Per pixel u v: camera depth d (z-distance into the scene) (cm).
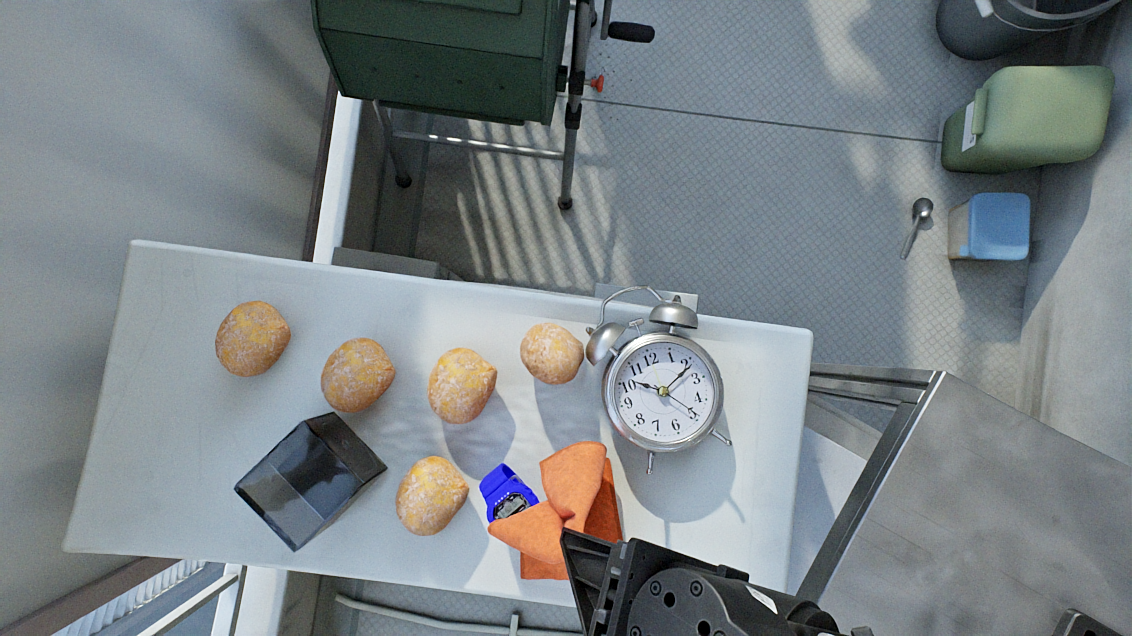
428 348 65.1
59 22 64.2
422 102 100.4
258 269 65.5
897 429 72.4
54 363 67.4
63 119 65.0
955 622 68.5
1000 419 69.6
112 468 64.5
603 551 49.0
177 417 64.7
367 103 137.7
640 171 153.9
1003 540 68.9
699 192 153.7
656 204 153.5
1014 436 69.5
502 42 88.1
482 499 64.3
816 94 154.9
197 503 64.3
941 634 68.4
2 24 59.7
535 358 58.8
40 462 68.2
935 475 69.2
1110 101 134.2
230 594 119.9
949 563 68.8
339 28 88.9
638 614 34.0
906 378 76.0
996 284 152.7
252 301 62.7
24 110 61.4
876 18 155.8
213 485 64.4
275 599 129.6
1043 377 144.0
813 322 152.2
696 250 153.0
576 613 148.7
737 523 64.2
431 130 154.3
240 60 92.5
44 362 66.3
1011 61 155.3
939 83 155.0
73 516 64.3
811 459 125.7
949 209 153.5
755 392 64.9
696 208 153.5
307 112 115.4
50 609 72.7
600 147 154.2
